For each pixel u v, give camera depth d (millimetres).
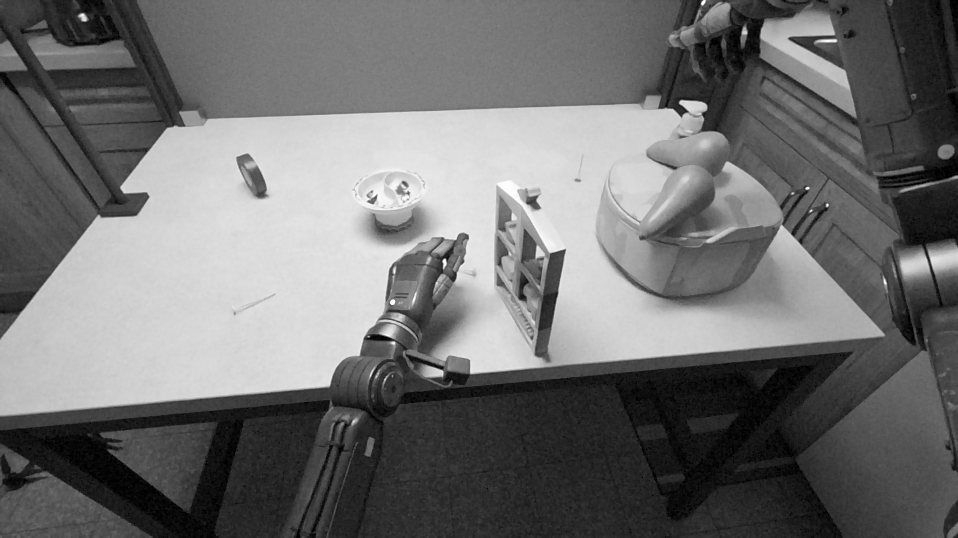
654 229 588
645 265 657
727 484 1273
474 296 679
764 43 1194
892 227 933
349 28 971
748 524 1205
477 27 998
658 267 647
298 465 1297
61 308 649
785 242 780
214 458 1082
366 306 661
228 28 945
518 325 632
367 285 691
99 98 1158
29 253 1448
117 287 680
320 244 757
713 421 1407
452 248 613
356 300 669
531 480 1277
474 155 970
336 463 444
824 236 1099
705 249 615
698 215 625
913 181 335
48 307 650
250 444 1338
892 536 966
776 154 1222
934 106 312
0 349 598
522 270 561
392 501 1232
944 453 851
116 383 565
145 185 871
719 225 614
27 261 1468
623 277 713
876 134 355
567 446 1349
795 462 1320
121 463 742
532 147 998
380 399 477
